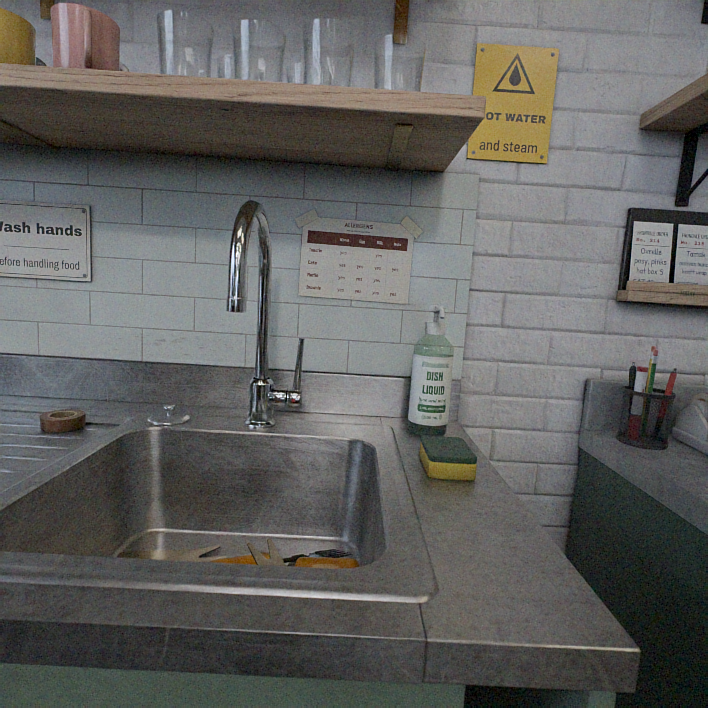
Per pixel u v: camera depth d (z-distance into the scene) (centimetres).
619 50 86.6
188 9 85.1
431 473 63.2
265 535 78.8
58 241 88.9
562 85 87.3
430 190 88.8
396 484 60.1
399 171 88.3
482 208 90.1
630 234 89.7
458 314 91.9
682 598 64.6
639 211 89.2
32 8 84.9
